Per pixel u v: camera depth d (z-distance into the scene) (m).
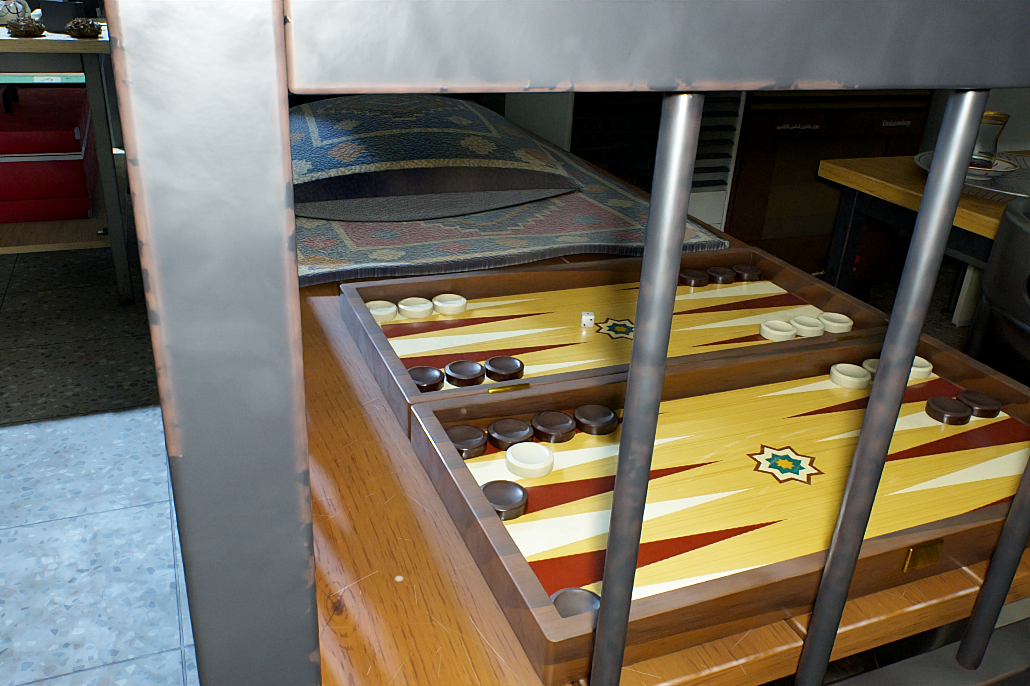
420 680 0.384
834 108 1.775
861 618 0.436
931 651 0.462
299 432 0.223
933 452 0.573
